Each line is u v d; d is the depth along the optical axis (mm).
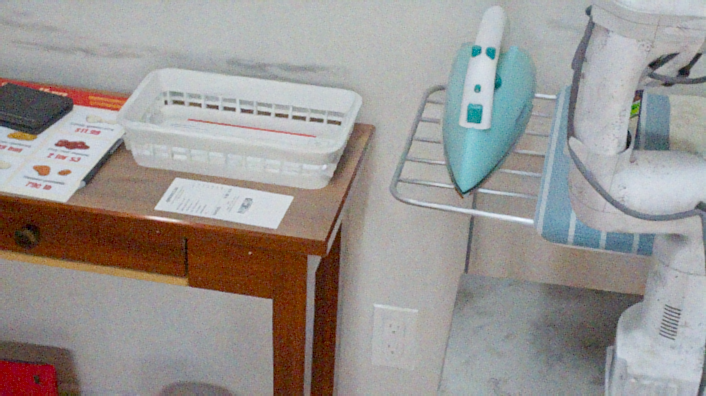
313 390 2134
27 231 1793
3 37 2046
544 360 1513
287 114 1979
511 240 2044
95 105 1978
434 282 2107
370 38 1929
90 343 2304
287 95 1910
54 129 1912
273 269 1766
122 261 1818
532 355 1520
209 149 1793
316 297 2043
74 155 1852
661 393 1383
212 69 2003
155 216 1731
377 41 1929
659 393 1382
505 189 2004
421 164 2011
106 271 1831
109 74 2041
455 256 2077
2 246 1846
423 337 2162
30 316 2302
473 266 2079
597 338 1551
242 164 1793
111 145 1865
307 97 1905
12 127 1901
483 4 1870
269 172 1797
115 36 2008
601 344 1542
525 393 1463
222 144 1783
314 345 2089
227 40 1975
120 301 2247
